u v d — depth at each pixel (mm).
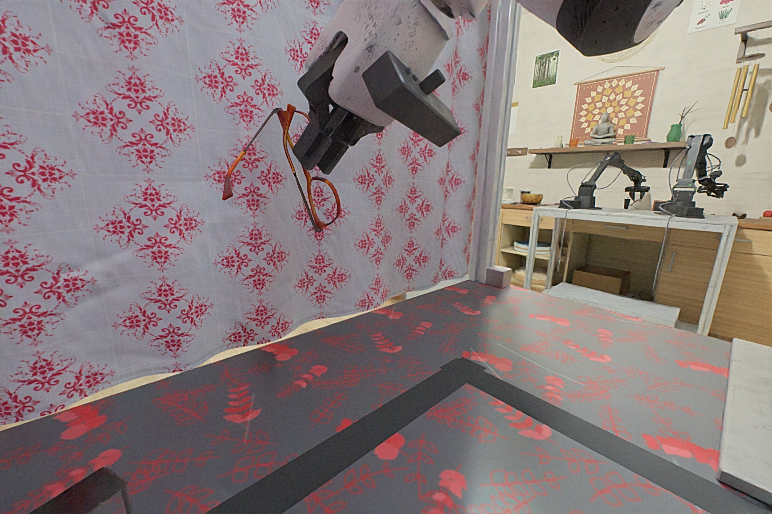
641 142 2556
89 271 303
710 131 2266
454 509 215
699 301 2078
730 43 2139
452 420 296
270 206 395
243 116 360
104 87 287
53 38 262
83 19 272
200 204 354
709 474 245
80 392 310
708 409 317
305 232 458
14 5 244
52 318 285
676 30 2320
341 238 487
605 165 2180
